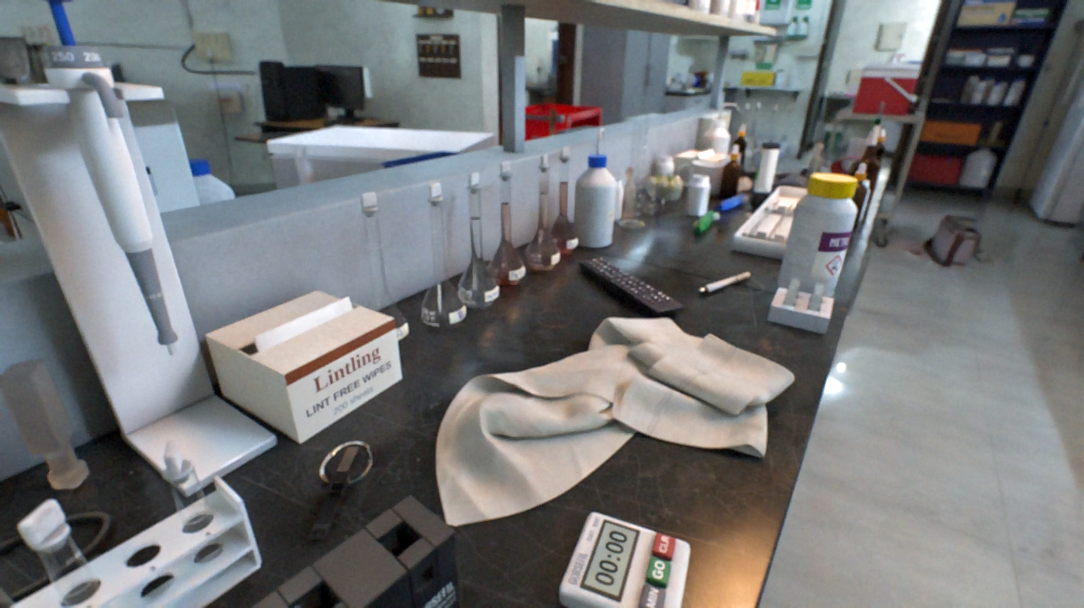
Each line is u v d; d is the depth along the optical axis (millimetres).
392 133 2332
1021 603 1254
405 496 416
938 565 1344
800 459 464
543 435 473
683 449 473
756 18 1667
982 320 2637
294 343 485
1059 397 2036
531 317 705
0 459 417
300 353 469
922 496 1557
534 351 624
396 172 783
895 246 3675
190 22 4046
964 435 1817
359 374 512
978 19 4561
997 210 4638
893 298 2863
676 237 1032
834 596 1261
